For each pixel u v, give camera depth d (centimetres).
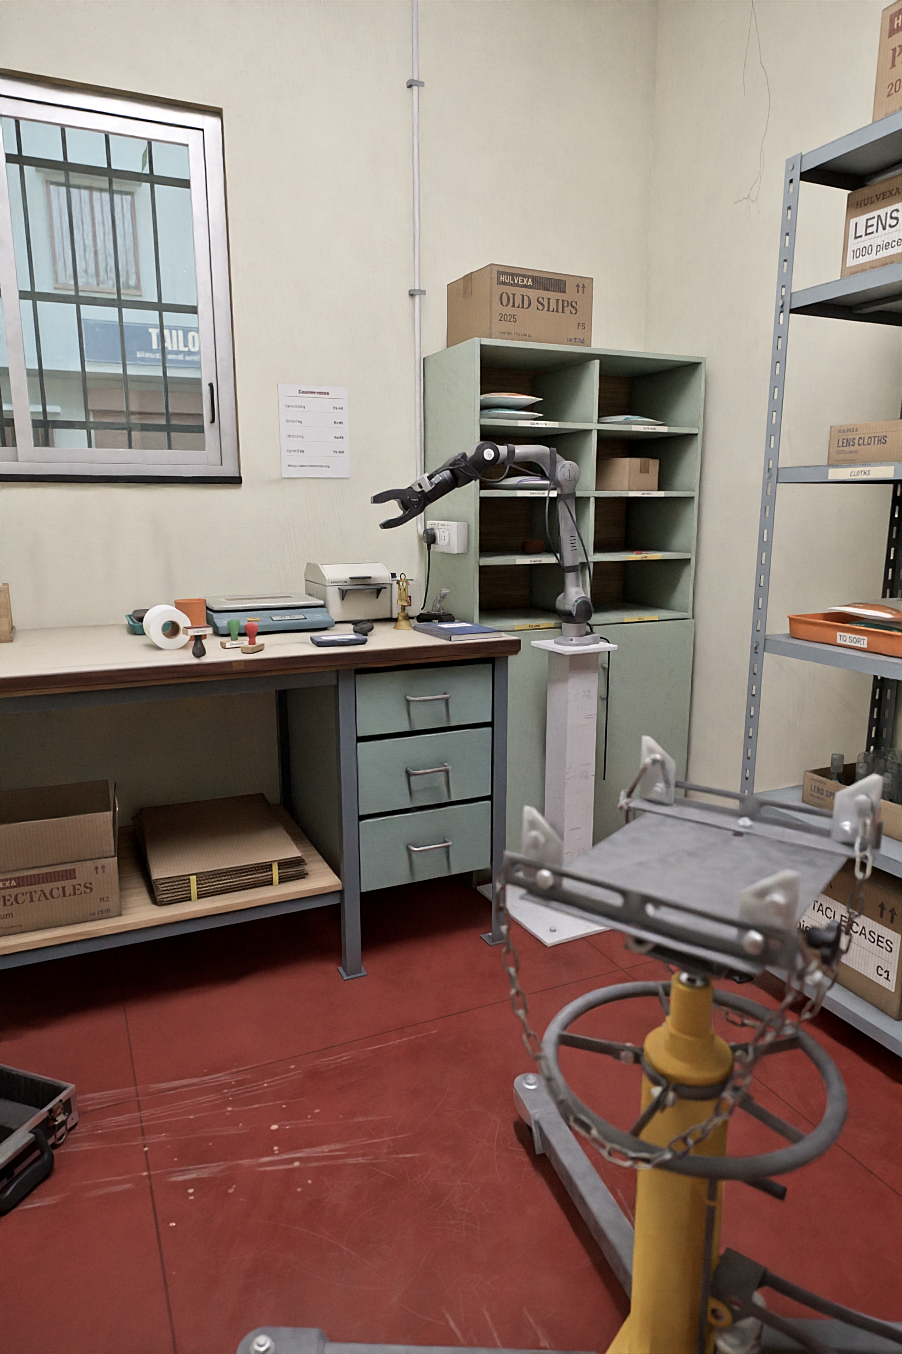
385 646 199.8
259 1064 179.5
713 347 262.4
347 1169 151.2
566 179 269.6
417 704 206.6
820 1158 153.6
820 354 226.9
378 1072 176.9
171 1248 135.2
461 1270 131.3
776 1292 127.6
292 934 233.6
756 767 261.4
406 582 224.7
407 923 239.6
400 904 250.9
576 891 88.8
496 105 256.0
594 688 235.9
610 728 268.9
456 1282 129.3
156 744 250.1
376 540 266.1
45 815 202.2
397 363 258.3
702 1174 84.0
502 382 271.6
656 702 274.5
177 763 253.6
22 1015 196.8
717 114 252.6
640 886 90.6
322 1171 150.8
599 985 208.7
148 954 223.3
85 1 209.5
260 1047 185.1
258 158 232.0
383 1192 146.1
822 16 217.4
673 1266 100.6
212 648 197.4
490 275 231.3
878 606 181.6
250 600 231.4
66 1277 130.2
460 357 236.9
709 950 77.7
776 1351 109.0
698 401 262.4
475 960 220.2
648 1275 103.0
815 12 219.1
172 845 213.6
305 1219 140.7
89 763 243.3
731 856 98.3
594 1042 103.7
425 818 213.4
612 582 303.2
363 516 262.9
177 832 222.0
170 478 236.3
